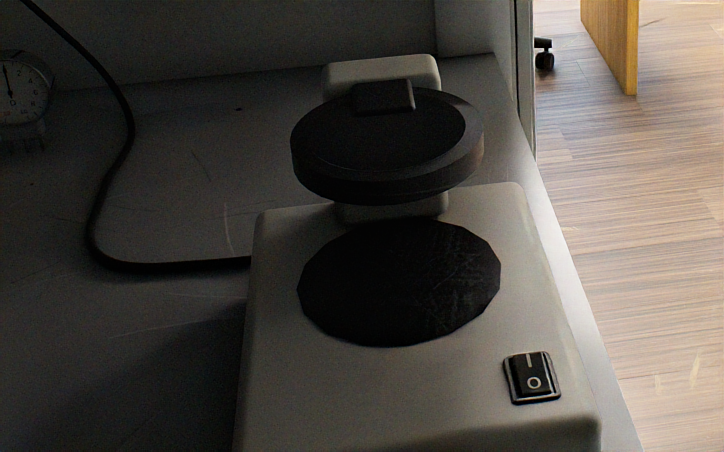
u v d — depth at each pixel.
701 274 2.008
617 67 2.769
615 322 1.888
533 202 0.647
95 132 0.754
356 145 0.456
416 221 0.543
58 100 0.804
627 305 1.931
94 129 0.758
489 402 0.422
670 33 3.068
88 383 0.513
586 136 2.521
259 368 0.446
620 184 2.316
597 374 0.505
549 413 0.415
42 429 0.486
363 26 0.841
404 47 0.854
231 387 0.506
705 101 2.664
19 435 0.483
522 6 0.856
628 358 1.800
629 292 1.966
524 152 0.703
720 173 2.343
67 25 0.803
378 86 0.505
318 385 0.435
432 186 0.436
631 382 1.746
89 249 0.618
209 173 0.694
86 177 0.696
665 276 2.006
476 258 0.512
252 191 0.671
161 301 0.570
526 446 0.409
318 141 0.461
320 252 0.521
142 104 0.792
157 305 0.567
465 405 0.421
